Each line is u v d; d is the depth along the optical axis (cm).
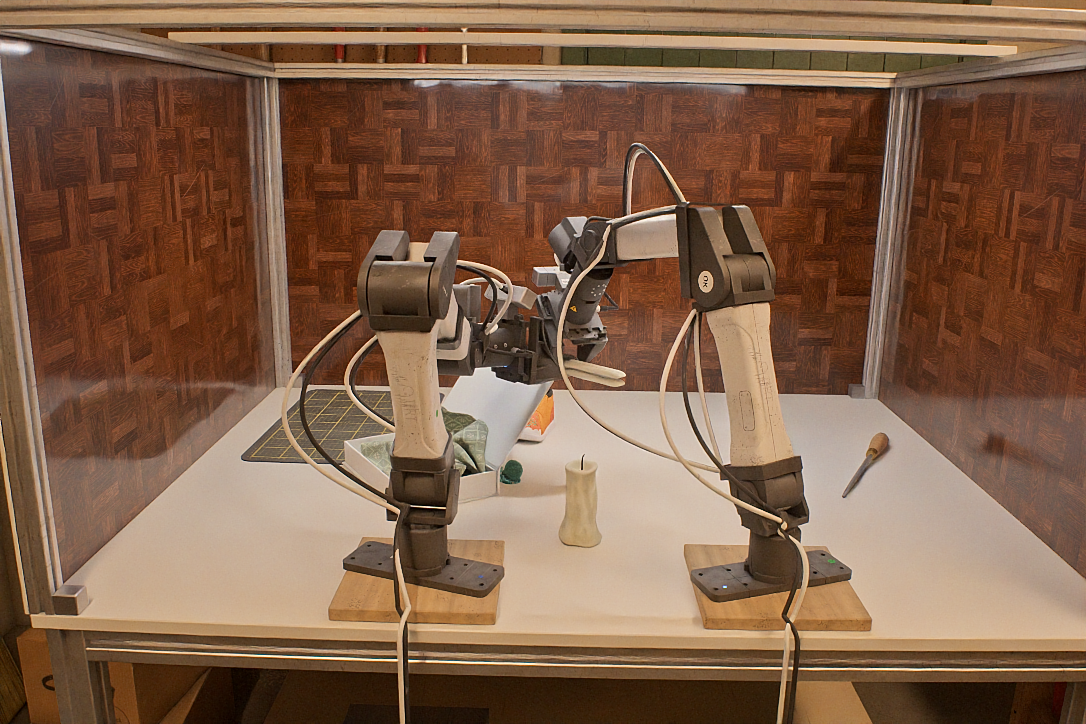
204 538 127.1
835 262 195.5
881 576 119.0
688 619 108.1
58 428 111.9
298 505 139.0
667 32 220.8
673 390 203.1
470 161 191.6
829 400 198.4
